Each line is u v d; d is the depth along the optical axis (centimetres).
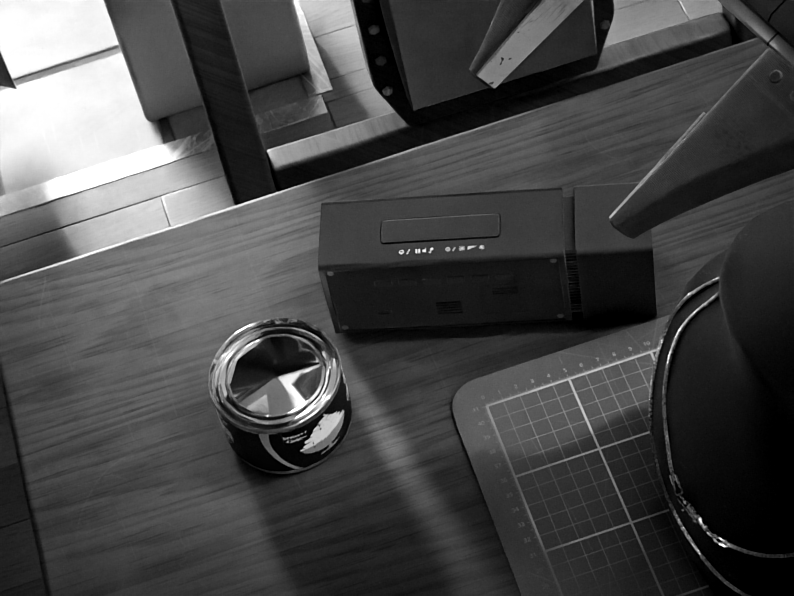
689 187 70.9
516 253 117.1
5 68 234.3
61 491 120.2
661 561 111.3
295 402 115.9
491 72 78.1
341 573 114.1
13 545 206.2
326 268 118.7
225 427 117.5
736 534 99.7
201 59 147.1
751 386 95.5
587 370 119.5
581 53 153.8
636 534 112.5
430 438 118.6
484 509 115.2
